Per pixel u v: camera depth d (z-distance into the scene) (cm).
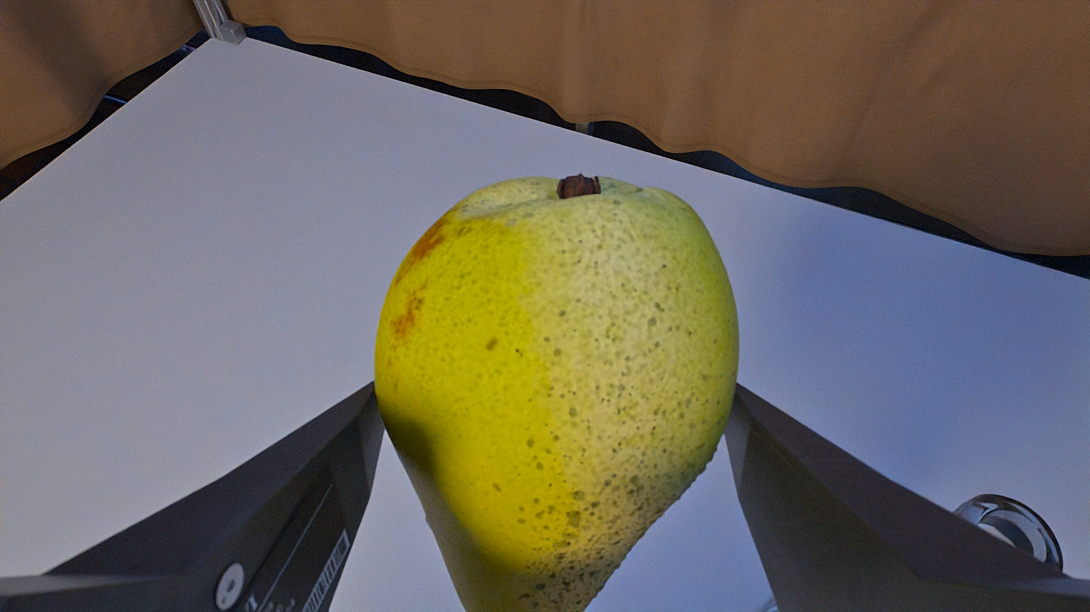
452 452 9.6
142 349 50.2
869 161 57.8
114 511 43.0
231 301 52.9
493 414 9.2
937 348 50.1
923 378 48.6
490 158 62.7
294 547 9.1
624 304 9.2
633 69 60.3
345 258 55.5
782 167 59.0
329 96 68.2
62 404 47.5
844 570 8.4
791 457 9.6
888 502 8.3
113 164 62.3
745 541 41.7
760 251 55.8
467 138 64.3
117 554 7.3
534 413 9.1
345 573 40.7
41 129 62.6
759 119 57.0
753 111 57.0
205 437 46.0
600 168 61.8
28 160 188.4
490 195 11.6
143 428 46.4
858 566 8.1
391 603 39.7
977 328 51.2
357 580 40.4
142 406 47.4
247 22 75.2
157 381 48.6
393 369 10.3
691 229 10.4
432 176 61.2
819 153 56.9
